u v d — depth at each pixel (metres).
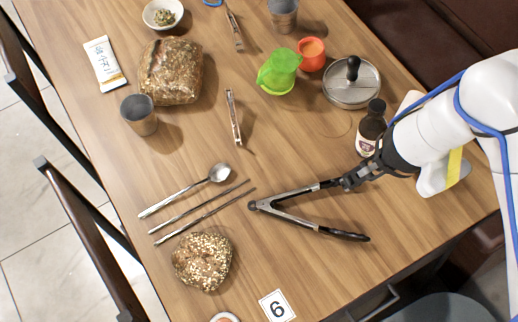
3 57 1.172
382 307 1.068
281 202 1.099
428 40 1.583
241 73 1.255
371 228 1.056
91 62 1.302
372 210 1.073
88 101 1.259
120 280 1.002
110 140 1.204
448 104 0.665
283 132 1.173
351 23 1.293
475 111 0.602
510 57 0.594
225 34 1.313
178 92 1.185
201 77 1.239
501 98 0.574
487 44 1.462
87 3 1.402
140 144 1.192
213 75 1.260
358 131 1.061
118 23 1.361
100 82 1.269
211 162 1.155
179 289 1.036
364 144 1.070
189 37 1.319
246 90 1.232
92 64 1.298
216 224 1.090
